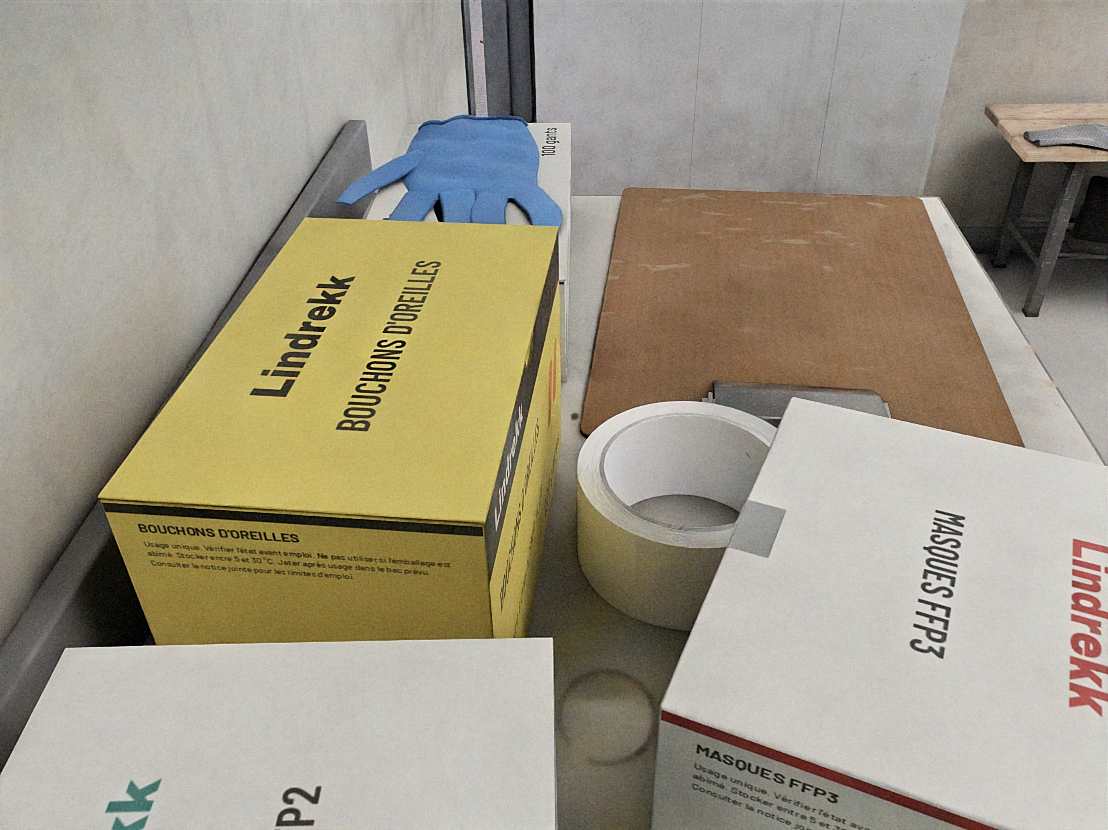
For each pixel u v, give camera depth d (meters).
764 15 2.138
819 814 0.230
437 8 1.134
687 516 0.472
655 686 0.391
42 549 0.367
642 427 0.453
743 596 0.261
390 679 0.241
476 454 0.312
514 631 0.368
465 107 1.357
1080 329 2.387
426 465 0.308
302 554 0.304
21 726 0.329
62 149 0.375
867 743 0.224
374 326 0.378
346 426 0.326
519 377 0.347
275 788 0.218
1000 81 2.442
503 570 0.331
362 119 0.810
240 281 0.553
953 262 0.675
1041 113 2.371
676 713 0.232
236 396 0.341
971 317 0.616
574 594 0.432
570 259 0.691
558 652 0.406
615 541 0.402
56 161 0.371
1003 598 0.259
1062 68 2.416
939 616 0.254
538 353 0.397
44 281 0.364
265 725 0.231
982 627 0.251
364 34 0.811
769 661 0.243
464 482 0.301
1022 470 0.301
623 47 2.206
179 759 0.224
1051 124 2.311
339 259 0.424
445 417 0.329
